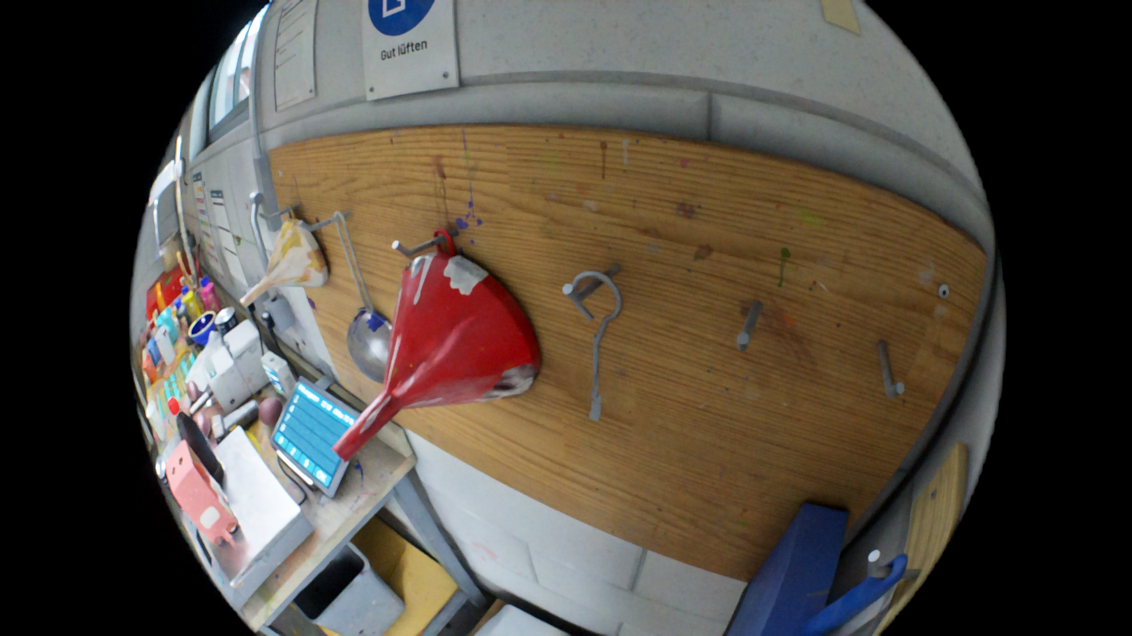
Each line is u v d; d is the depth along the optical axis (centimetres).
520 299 35.1
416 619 102.6
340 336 60.7
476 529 85.3
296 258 46.9
